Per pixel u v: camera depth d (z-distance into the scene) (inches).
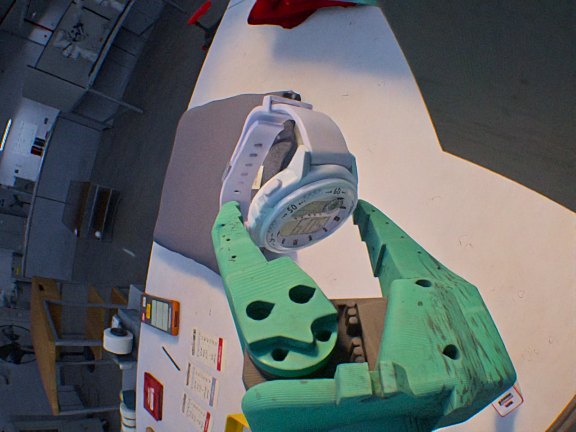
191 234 19.37
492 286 10.22
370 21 16.08
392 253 3.80
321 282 14.94
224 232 4.20
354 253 14.20
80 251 149.83
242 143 5.50
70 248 156.31
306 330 2.22
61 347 166.19
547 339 8.28
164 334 22.22
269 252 17.25
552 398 7.37
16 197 206.90
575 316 7.72
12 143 312.55
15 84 293.20
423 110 13.30
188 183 20.76
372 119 14.91
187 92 100.96
